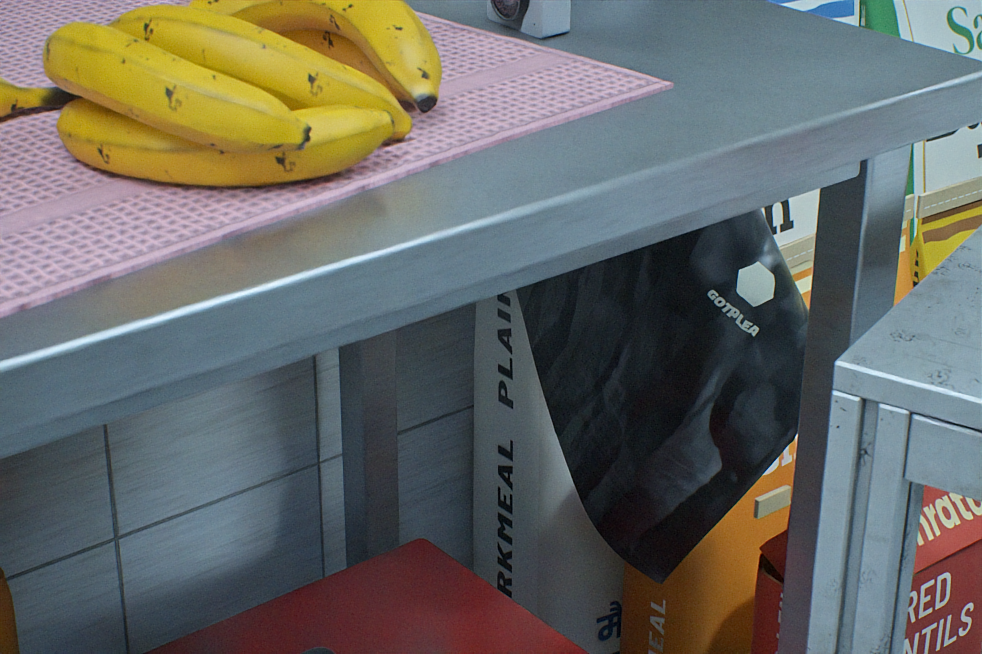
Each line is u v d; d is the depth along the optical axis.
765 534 1.433
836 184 0.983
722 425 1.202
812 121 0.867
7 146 0.818
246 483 1.512
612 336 1.261
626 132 0.850
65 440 1.379
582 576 1.555
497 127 0.847
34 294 0.667
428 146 0.821
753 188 0.851
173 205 0.752
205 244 0.718
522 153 0.822
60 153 0.810
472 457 1.681
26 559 1.394
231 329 0.679
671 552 1.258
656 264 1.202
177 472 1.461
